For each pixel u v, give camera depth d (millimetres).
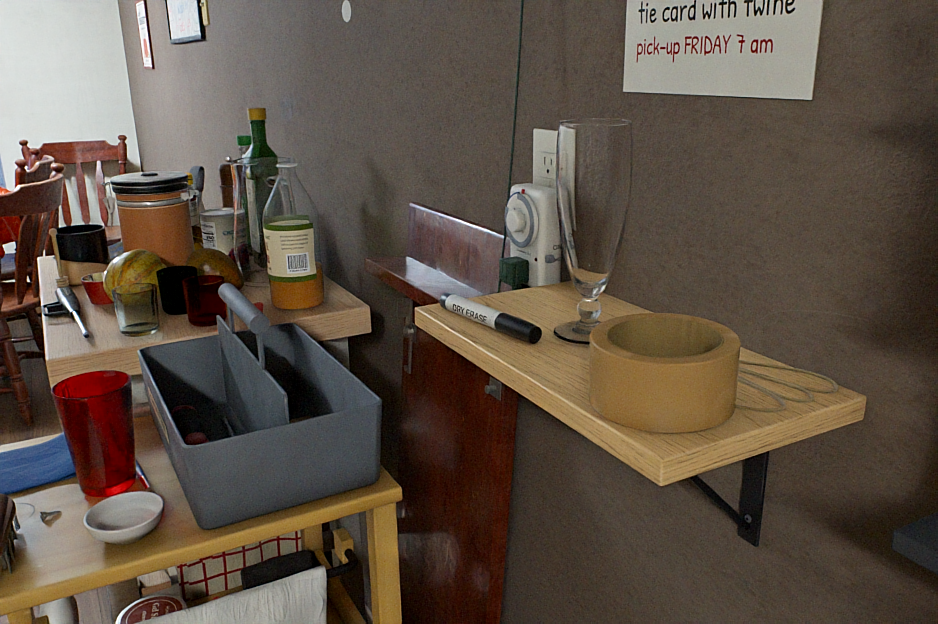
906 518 552
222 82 2243
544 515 1003
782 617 670
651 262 747
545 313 754
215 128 2430
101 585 746
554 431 950
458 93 1028
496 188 980
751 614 703
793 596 656
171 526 813
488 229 976
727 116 638
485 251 979
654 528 807
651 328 581
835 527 607
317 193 1626
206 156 2631
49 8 4000
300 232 1204
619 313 751
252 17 1854
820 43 553
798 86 573
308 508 841
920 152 503
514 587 1110
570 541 957
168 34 2911
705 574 749
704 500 734
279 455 813
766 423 523
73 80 4131
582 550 936
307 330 1217
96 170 4190
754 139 617
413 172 1191
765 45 592
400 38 1157
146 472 921
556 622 1019
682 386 500
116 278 1218
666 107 697
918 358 526
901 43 503
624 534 855
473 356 681
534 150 883
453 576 1126
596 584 921
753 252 636
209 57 2344
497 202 984
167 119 3255
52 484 898
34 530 810
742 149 629
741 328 660
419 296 997
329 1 1391
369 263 1139
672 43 676
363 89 1315
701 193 676
